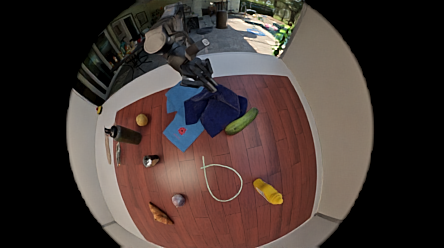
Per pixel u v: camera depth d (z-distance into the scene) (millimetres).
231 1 2067
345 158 157
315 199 282
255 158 363
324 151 336
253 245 227
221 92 283
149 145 369
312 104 404
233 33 1907
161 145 371
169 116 403
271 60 516
